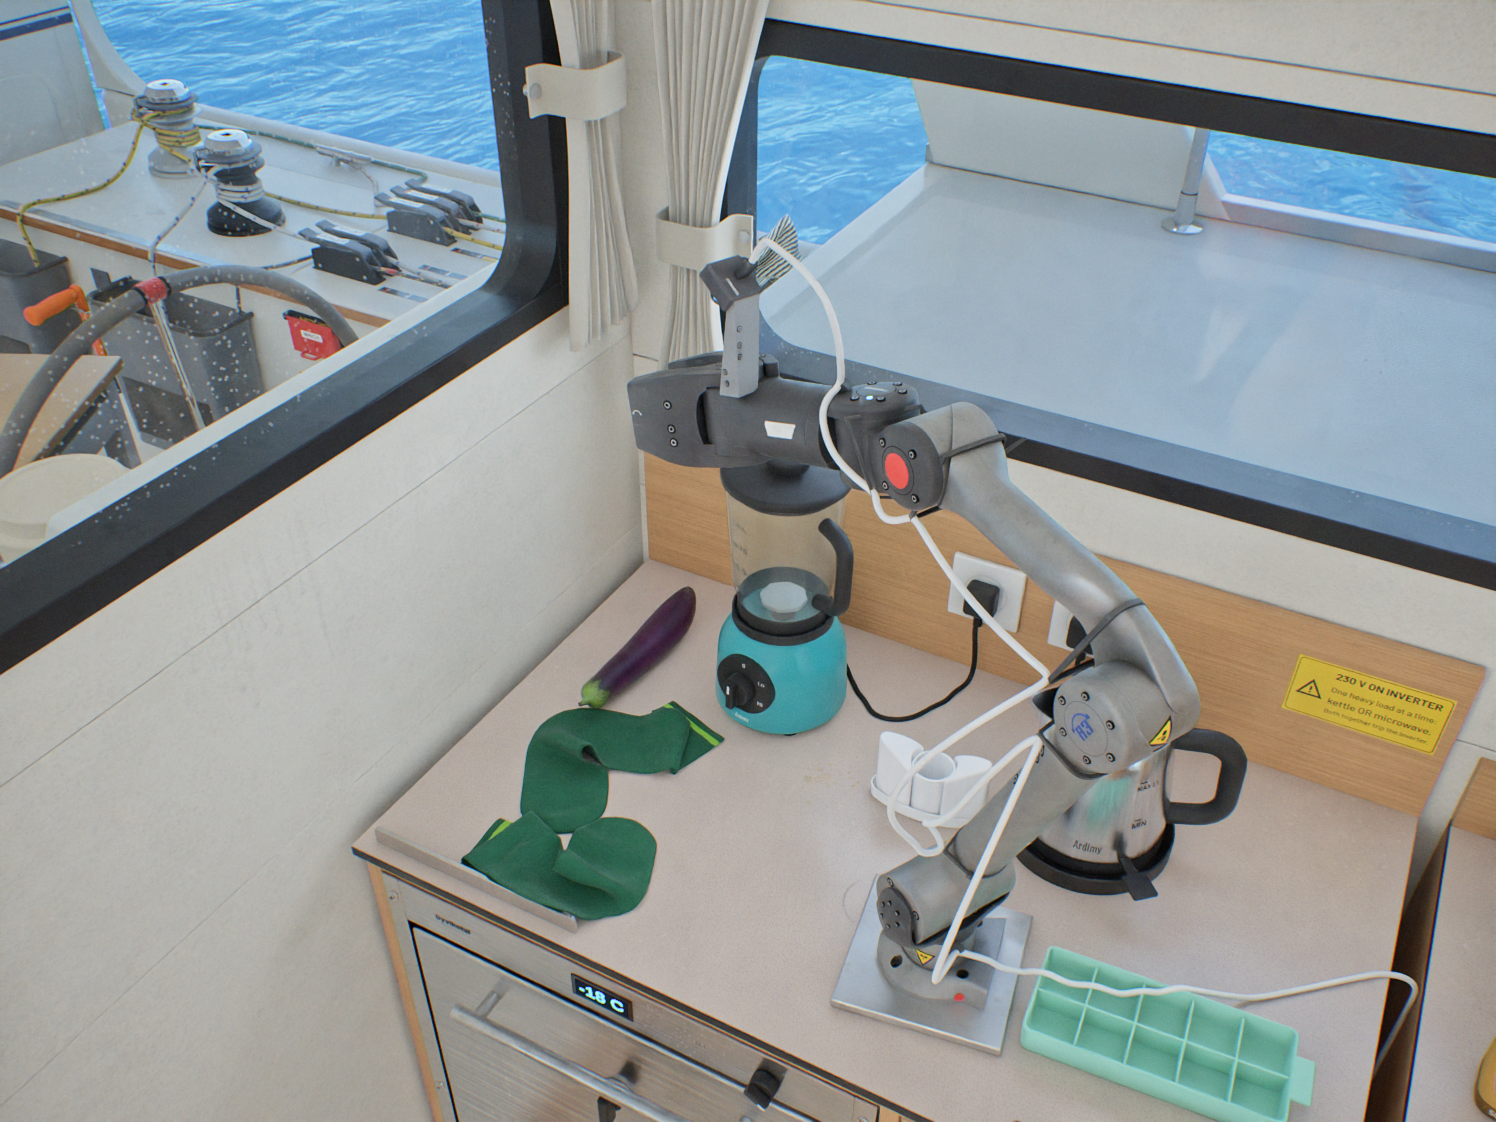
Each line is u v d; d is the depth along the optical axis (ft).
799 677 4.595
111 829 3.459
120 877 3.539
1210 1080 3.694
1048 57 3.787
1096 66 3.738
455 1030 4.819
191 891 3.804
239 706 3.752
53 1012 3.470
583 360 4.822
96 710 3.296
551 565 5.056
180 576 3.410
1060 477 4.529
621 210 4.484
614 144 4.583
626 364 5.106
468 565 4.559
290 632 3.850
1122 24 3.646
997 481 2.960
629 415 5.246
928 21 3.891
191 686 3.562
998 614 4.861
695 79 4.219
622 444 5.266
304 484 3.717
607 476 5.236
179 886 3.754
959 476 2.983
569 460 4.944
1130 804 4.059
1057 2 3.694
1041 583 2.843
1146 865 4.261
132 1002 3.725
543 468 4.800
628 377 5.149
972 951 3.897
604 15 4.079
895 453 3.038
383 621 4.228
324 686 4.062
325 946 4.481
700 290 4.656
